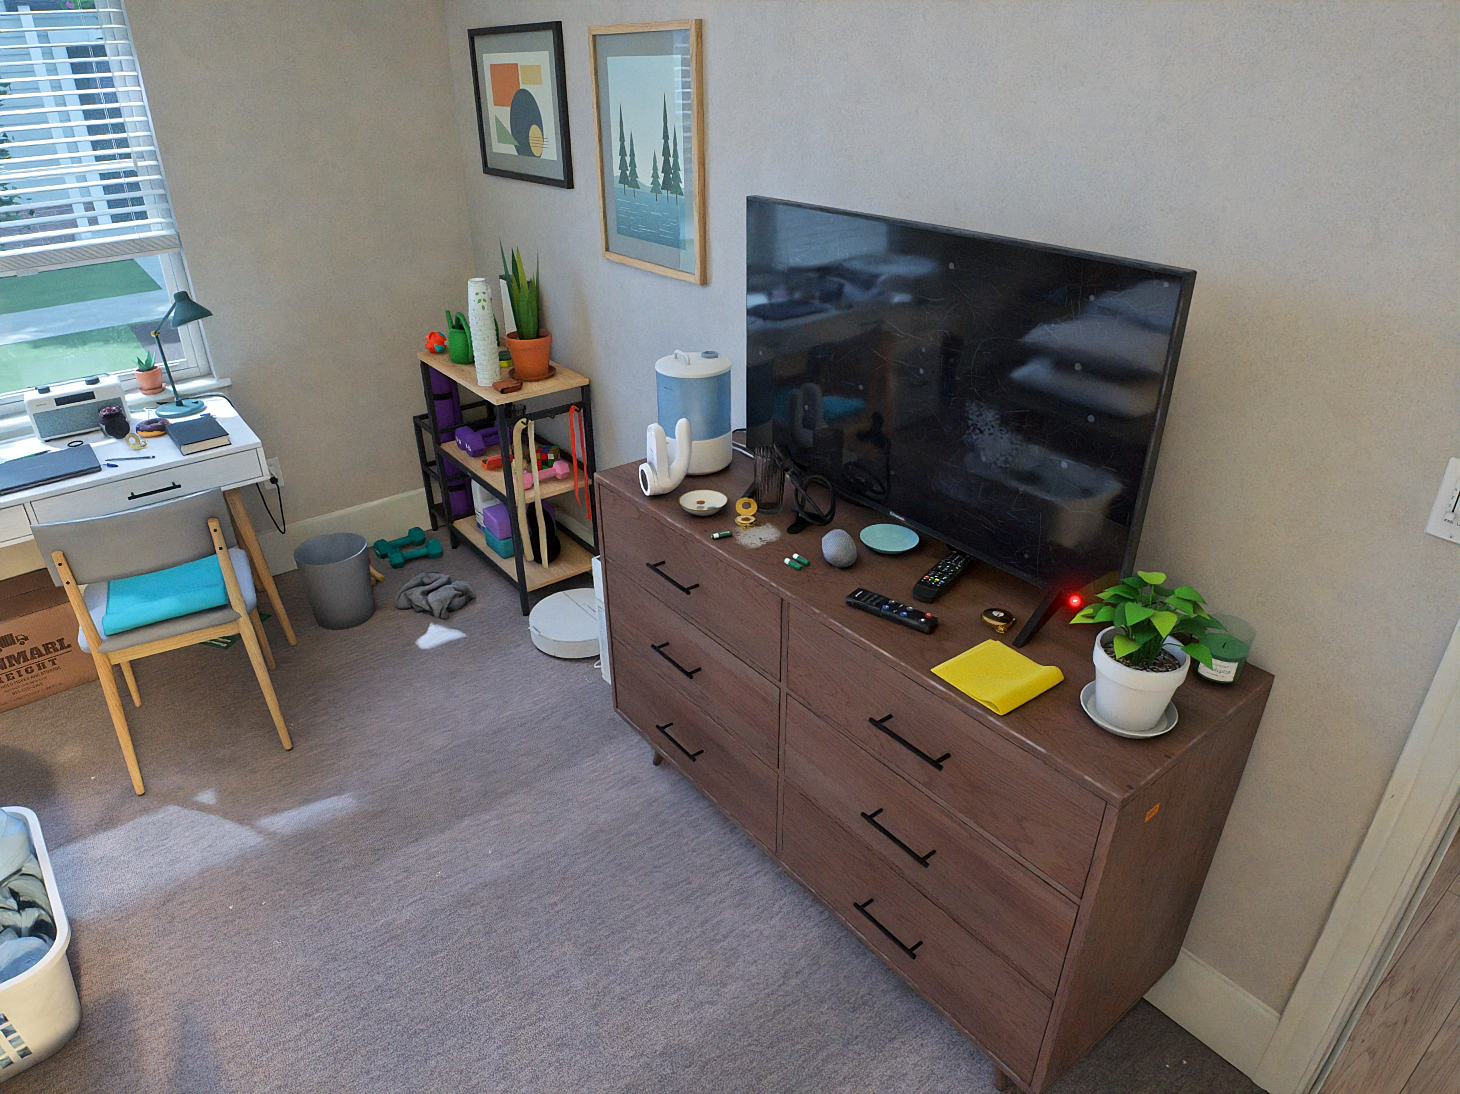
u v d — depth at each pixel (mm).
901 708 1549
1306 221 1255
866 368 1773
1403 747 1353
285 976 1960
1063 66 1469
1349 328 1252
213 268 3016
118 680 2916
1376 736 1382
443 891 2172
